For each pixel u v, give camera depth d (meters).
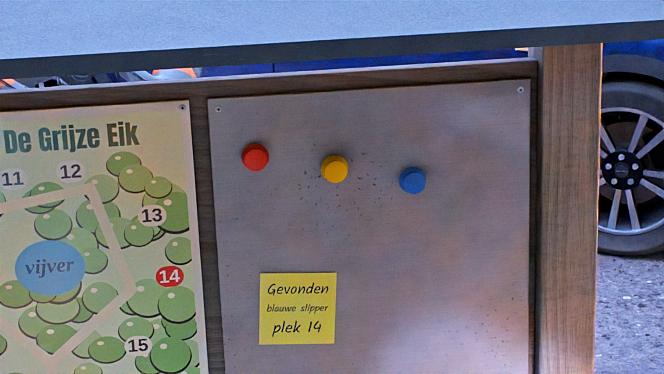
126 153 1.458
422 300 1.549
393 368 1.571
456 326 1.564
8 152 1.444
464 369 1.582
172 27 1.313
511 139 1.502
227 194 1.485
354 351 1.559
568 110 1.484
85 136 1.448
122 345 1.525
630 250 5.271
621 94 5.101
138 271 1.501
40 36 1.298
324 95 1.463
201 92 1.453
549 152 1.496
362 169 1.493
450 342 1.569
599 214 5.341
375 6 1.353
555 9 1.337
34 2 1.380
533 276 1.562
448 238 1.529
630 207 5.242
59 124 1.441
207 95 1.455
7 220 1.466
